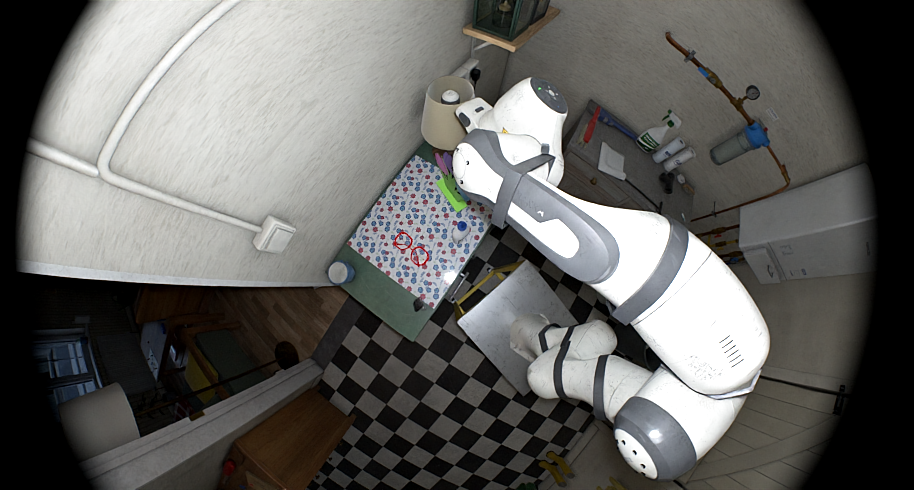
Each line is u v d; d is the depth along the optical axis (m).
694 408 0.097
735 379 0.066
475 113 0.356
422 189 0.803
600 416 0.250
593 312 1.519
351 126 0.465
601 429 1.194
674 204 0.799
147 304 0.709
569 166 0.985
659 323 0.125
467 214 0.784
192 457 0.303
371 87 0.432
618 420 0.150
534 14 0.487
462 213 0.785
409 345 1.493
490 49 0.765
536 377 0.404
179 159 0.168
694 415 0.093
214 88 0.163
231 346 1.222
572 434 1.318
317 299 1.553
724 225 0.778
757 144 0.339
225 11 0.105
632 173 0.826
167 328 1.029
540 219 0.191
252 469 0.530
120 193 0.102
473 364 1.464
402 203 0.793
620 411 0.157
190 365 0.897
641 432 0.115
